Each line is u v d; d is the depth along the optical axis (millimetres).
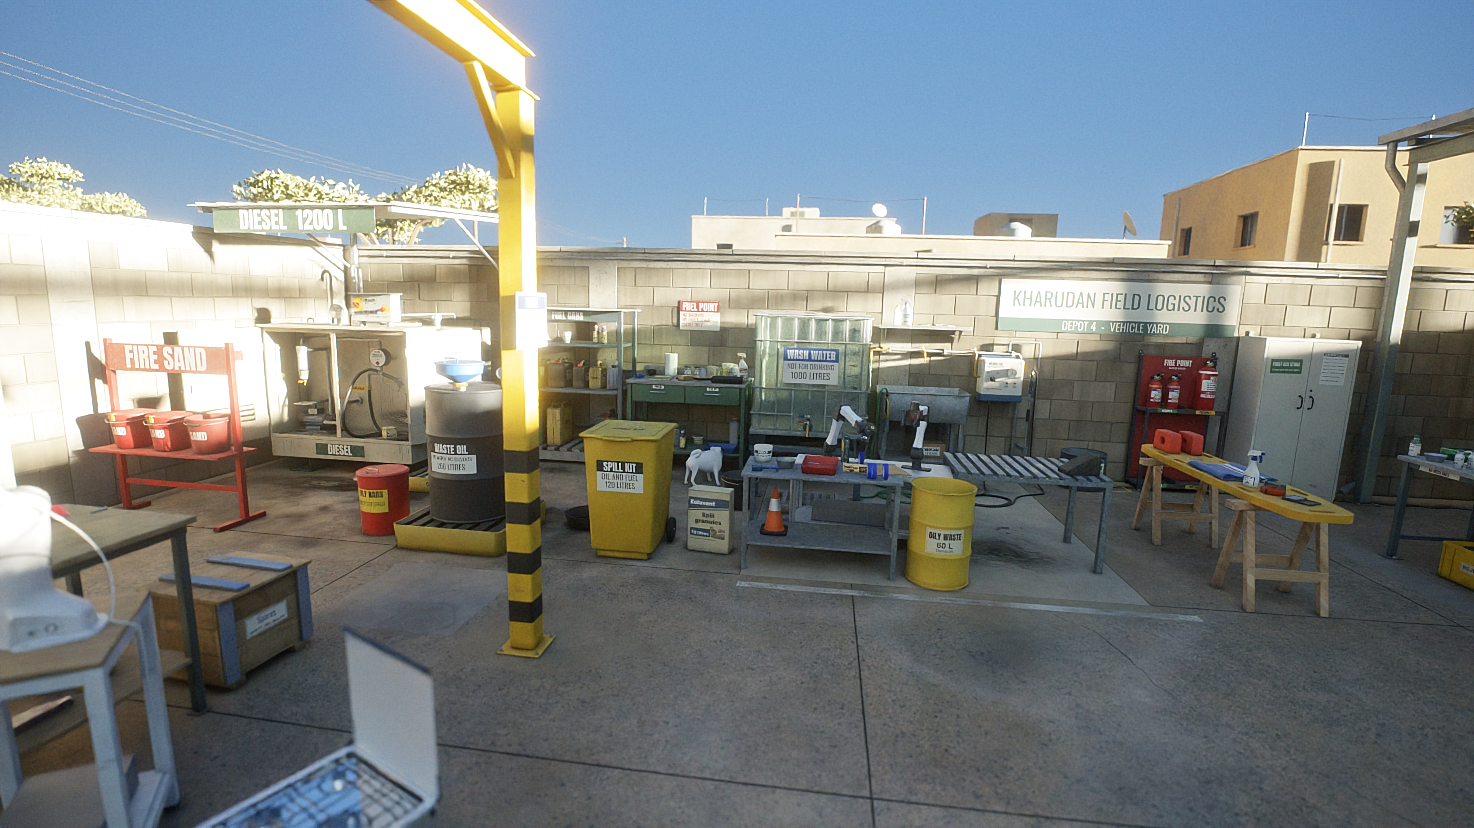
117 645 1687
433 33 2161
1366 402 5955
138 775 1994
